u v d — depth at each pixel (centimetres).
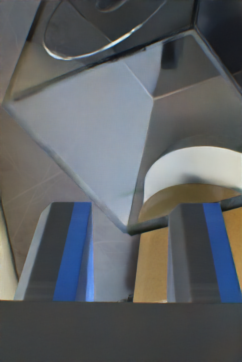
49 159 43.5
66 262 13.1
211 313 9.2
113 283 50.9
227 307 9.3
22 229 48.4
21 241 49.3
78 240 13.9
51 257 13.2
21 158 43.8
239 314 9.2
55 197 45.7
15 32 37.4
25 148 43.1
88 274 14.9
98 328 9.0
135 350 8.6
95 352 8.6
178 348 8.7
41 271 12.7
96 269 50.1
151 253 36.9
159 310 9.3
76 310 9.3
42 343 8.7
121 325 9.0
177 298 12.3
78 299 12.5
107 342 8.8
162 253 36.4
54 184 44.9
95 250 48.7
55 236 14.1
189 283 12.3
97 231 47.3
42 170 44.2
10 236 49.3
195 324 9.0
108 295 52.0
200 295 11.9
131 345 8.7
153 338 8.8
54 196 45.7
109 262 49.4
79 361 8.5
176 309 9.3
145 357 8.5
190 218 14.9
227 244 13.7
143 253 37.6
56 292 12.1
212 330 8.9
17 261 51.0
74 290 12.1
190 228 14.4
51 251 13.5
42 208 46.6
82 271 13.3
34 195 45.9
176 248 13.9
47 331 8.9
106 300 52.5
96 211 46.0
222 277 12.5
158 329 9.0
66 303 9.4
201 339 8.8
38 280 12.4
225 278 12.5
